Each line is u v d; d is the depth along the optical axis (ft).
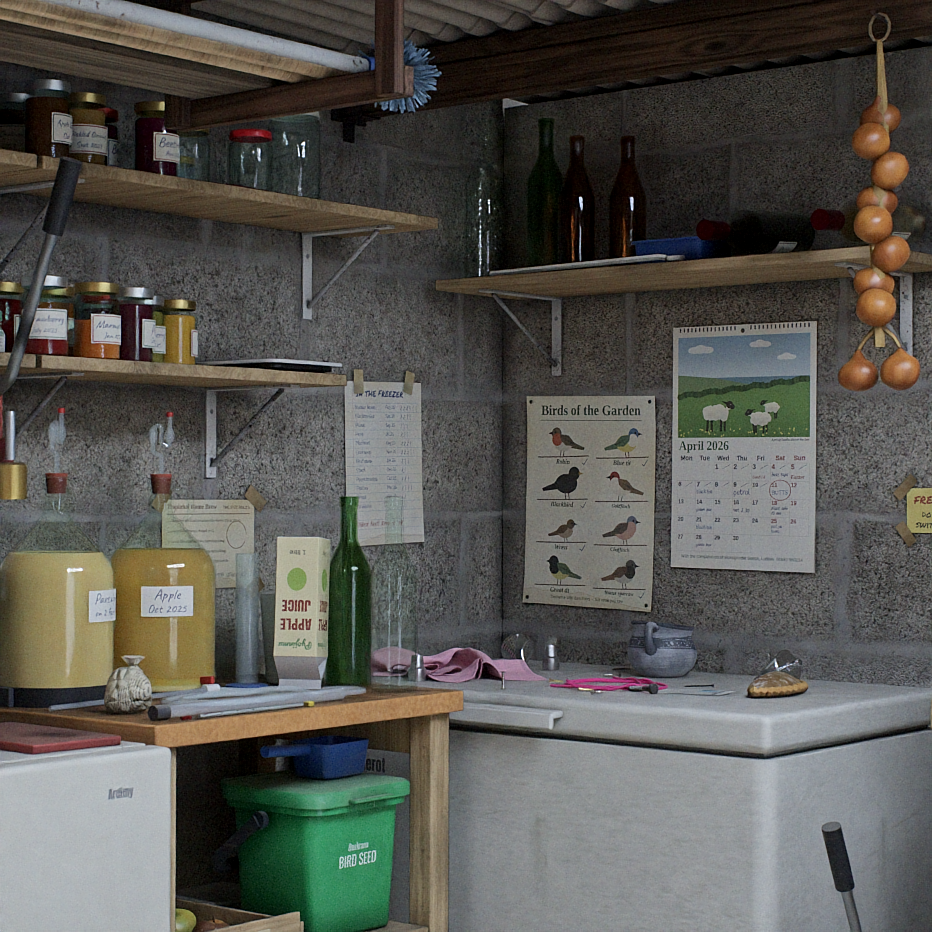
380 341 12.573
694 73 12.739
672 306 12.657
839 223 10.923
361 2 11.164
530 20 11.475
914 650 11.605
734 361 12.354
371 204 12.519
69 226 10.727
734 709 10.119
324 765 10.436
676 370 12.618
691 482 12.541
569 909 10.569
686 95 12.606
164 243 11.231
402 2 8.991
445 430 13.036
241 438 11.671
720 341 12.418
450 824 11.072
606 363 12.962
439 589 12.989
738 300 12.359
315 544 10.647
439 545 12.990
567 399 13.136
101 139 10.124
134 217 11.074
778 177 12.196
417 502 12.810
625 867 10.353
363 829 10.361
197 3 11.242
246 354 11.704
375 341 12.538
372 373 12.517
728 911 9.972
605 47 11.079
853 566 11.855
